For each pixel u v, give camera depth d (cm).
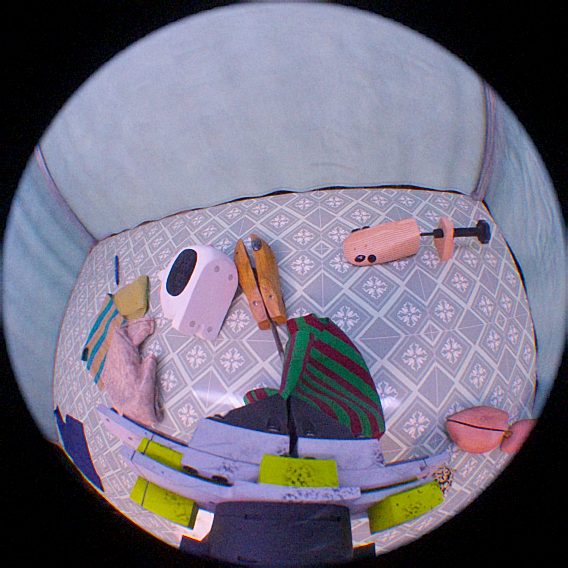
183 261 31.7
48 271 41.9
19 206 17.1
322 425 10.7
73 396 31.8
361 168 42.7
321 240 40.4
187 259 31.4
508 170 21.9
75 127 22.2
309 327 30.9
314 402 16.5
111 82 16.5
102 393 31.8
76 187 42.7
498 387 18.9
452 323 27.2
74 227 54.7
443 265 32.5
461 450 16.2
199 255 30.3
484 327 25.0
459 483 11.9
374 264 35.6
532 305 21.0
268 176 47.7
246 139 38.8
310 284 36.1
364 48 17.6
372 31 12.3
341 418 16.9
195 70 23.2
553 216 9.4
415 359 26.3
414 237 29.9
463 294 28.9
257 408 11.8
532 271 21.6
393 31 9.9
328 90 28.5
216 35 15.5
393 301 31.6
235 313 36.1
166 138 36.3
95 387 32.7
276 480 5.4
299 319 32.4
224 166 45.0
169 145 38.0
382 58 18.9
